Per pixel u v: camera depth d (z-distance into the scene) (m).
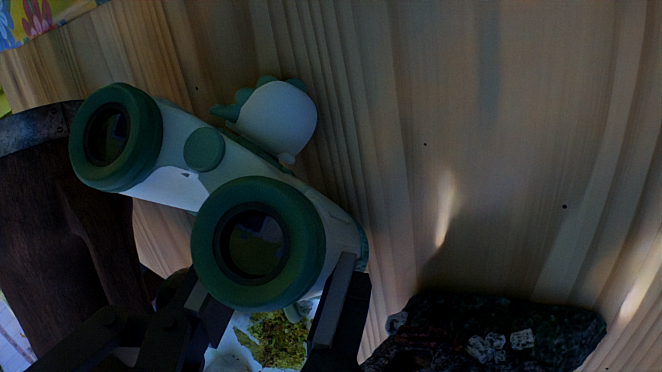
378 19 0.133
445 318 0.174
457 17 0.117
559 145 0.121
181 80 0.212
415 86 0.140
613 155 0.110
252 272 0.117
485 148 0.138
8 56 0.387
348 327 0.124
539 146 0.125
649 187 0.107
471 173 0.147
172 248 0.362
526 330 0.145
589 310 0.147
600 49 0.096
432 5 0.120
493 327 0.157
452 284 0.186
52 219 0.220
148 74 0.228
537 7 0.101
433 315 0.179
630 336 0.140
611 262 0.130
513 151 0.132
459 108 0.135
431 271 0.189
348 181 0.186
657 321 0.128
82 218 0.214
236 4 0.162
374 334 0.250
